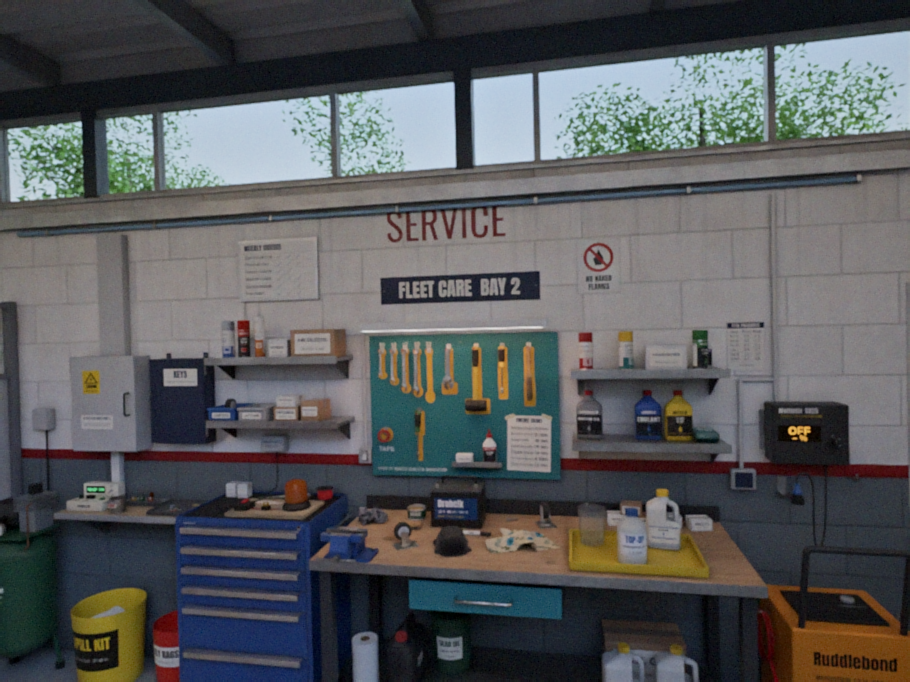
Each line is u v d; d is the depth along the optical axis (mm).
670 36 2762
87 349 3393
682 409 2611
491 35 2926
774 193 2645
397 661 2557
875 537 2613
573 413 2860
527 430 2874
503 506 2914
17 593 3075
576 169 2834
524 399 2875
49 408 3427
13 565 3065
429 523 2798
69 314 3412
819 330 2640
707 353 2556
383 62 3038
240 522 2709
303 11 2960
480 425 2921
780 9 2668
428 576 2290
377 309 3045
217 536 2734
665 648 2550
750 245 2689
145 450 3331
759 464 2700
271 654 2699
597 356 2832
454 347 2939
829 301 2630
